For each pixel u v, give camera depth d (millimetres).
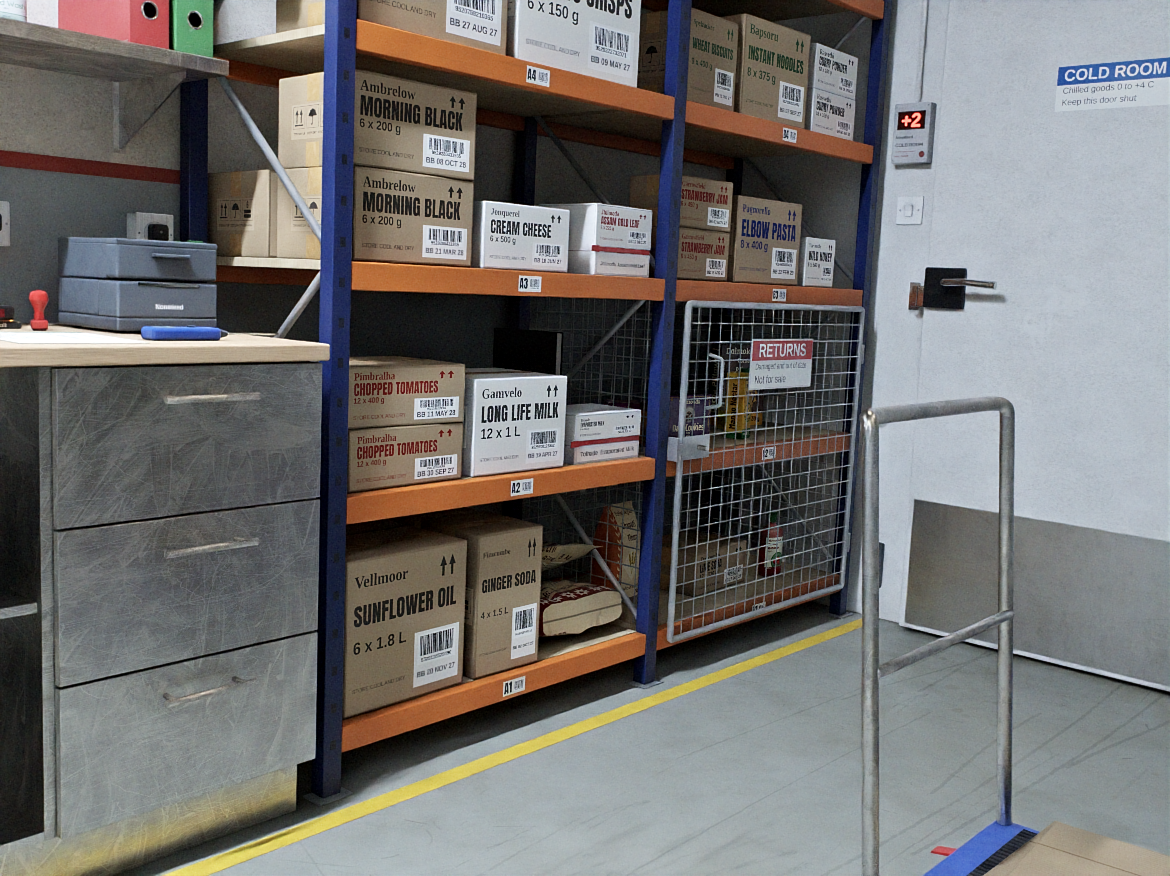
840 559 3749
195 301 2187
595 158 3482
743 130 3066
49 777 1825
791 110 3268
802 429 3440
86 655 1825
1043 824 2325
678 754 2592
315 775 2293
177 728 1959
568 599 2869
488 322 3231
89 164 2360
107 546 1830
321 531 2229
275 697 2100
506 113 3128
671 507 3963
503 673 2658
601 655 2880
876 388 3727
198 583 1957
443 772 2439
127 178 2422
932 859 2158
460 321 3154
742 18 3077
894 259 3658
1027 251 3305
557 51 2565
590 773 2469
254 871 2004
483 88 2740
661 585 3456
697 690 3012
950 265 3459
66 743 1818
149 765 1929
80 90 2333
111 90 2379
